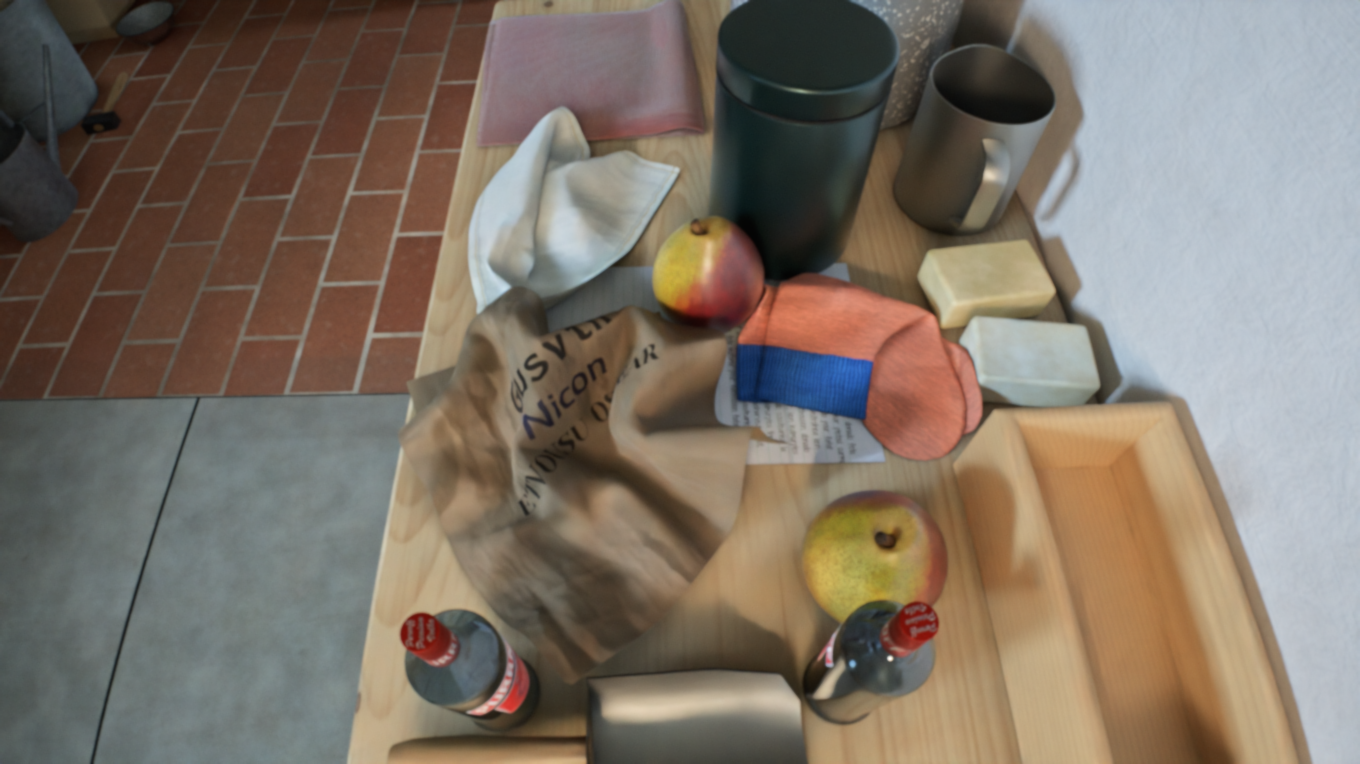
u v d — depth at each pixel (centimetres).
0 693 113.1
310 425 143.6
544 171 58.2
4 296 163.1
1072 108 51.2
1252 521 34.8
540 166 56.7
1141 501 41.1
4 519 131.5
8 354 153.4
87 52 220.4
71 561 127.3
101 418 144.3
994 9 62.7
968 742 37.0
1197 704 35.6
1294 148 31.2
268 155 187.8
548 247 55.2
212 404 146.2
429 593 41.4
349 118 195.4
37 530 130.5
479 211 57.1
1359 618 27.6
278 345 154.3
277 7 228.8
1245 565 35.2
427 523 43.7
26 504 133.4
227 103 200.9
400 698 38.3
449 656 27.0
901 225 56.9
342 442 141.6
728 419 47.5
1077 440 41.0
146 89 206.7
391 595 41.4
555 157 60.9
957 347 49.6
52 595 123.6
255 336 155.7
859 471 45.5
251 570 127.4
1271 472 33.5
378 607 41.0
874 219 57.2
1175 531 38.0
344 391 148.1
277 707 114.8
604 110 63.8
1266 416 33.9
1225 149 36.0
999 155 46.8
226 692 115.8
